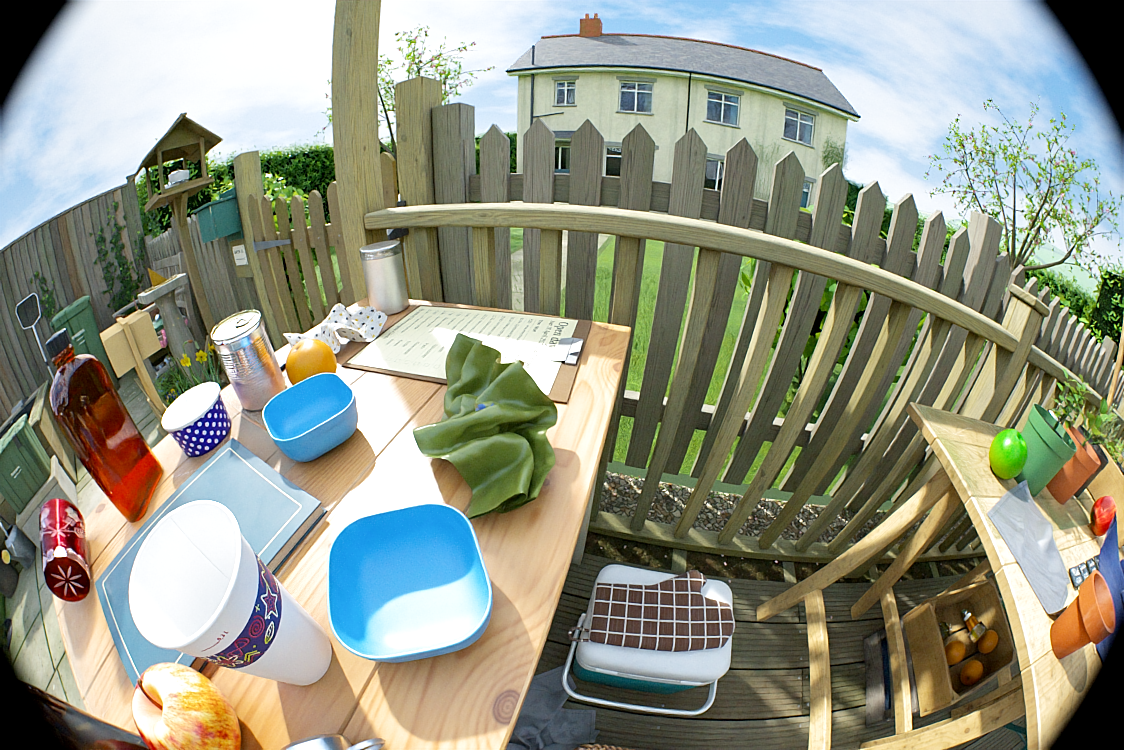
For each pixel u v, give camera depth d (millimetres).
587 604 806
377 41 416
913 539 460
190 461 251
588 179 730
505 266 912
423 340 492
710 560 929
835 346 476
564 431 343
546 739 495
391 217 562
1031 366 278
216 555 115
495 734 122
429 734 117
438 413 359
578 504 269
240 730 70
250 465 251
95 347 1091
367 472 283
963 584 457
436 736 116
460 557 215
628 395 1066
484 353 345
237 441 274
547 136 695
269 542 191
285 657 102
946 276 509
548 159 727
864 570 716
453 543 221
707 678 419
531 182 769
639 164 679
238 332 291
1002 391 325
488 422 264
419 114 679
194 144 804
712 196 687
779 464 636
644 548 983
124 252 1385
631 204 735
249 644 81
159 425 1149
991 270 408
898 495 892
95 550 106
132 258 1496
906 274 583
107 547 119
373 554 204
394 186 810
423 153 740
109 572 96
